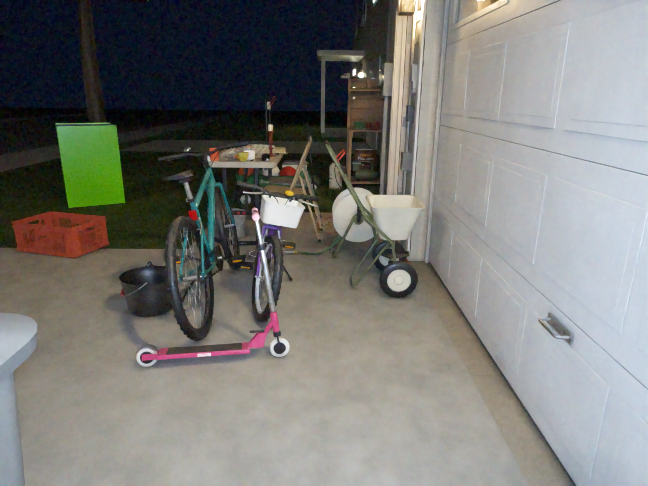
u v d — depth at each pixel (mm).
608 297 1422
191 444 1800
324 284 3343
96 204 5604
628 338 1335
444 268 3306
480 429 1902
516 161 2113
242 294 3158
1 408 499
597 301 1477
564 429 1673
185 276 2533
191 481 1628
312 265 3714
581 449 1564
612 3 1425
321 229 4658
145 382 2182
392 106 4794
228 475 1656
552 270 1767
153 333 2629
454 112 3090
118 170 5627
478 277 2592
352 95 6531
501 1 2293
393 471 1683
